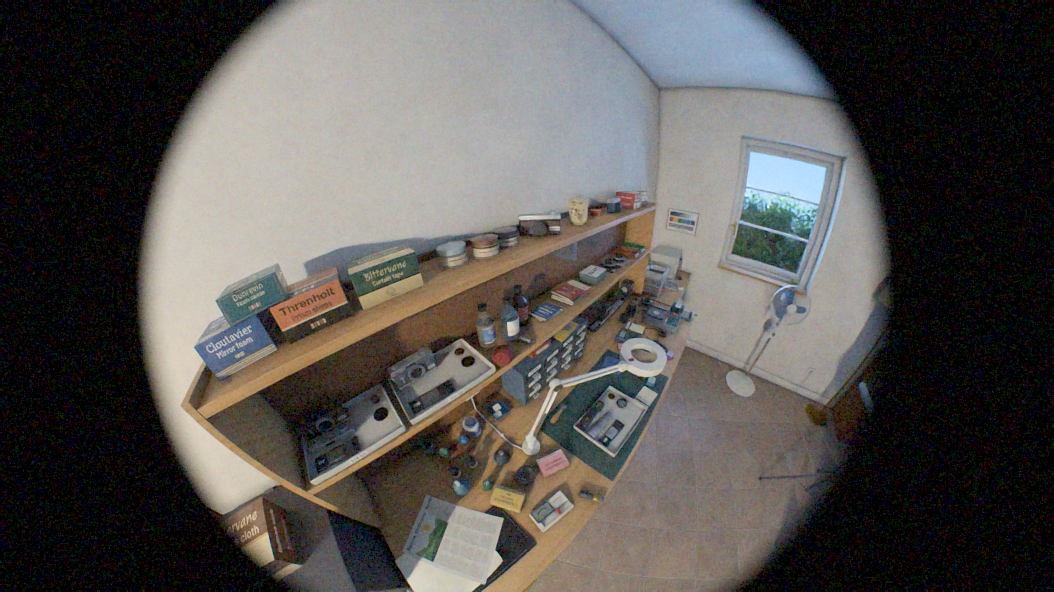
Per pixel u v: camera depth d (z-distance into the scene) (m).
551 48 0.596
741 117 1.052
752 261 1.523
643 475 1.167
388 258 0.388
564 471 0.660
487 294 0.772
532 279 0.919
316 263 0.397
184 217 0.168
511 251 0.587
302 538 0.258
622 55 0.902
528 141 0.694
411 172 0.484
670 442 1.329
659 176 1.797
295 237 0.350
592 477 0.626
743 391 1.491
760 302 1.464
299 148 0.296
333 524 0.324
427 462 0.702
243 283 0.225
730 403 1.457
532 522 0.514
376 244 0.485
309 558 0.221
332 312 0.330
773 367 1.459
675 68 0.989
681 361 2.013
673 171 1.682
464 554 0.422
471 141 0.560
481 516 0.533
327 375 0.457
